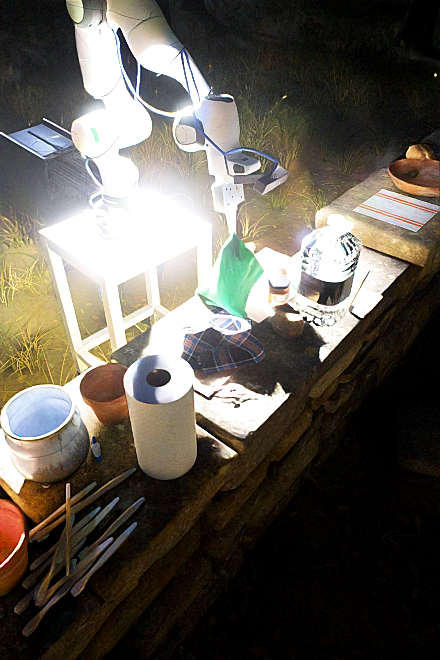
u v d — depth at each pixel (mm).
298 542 1595
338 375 1411
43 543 938
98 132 1382
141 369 872
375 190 1992
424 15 7372
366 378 1794
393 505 1696
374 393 2097
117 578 821
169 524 894
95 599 799
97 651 946
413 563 1543
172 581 1138
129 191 1545
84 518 887
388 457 1841
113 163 1462
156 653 1245
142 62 1196
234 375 1181
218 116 1137
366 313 1370
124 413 1046
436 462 1749
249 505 1286
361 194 1962
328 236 1163
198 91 1192
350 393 1630
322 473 1791
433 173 2087
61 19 9596
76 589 787
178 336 1276
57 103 4840
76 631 770
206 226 1690
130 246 1584
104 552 850
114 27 1254
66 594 797
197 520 1121
